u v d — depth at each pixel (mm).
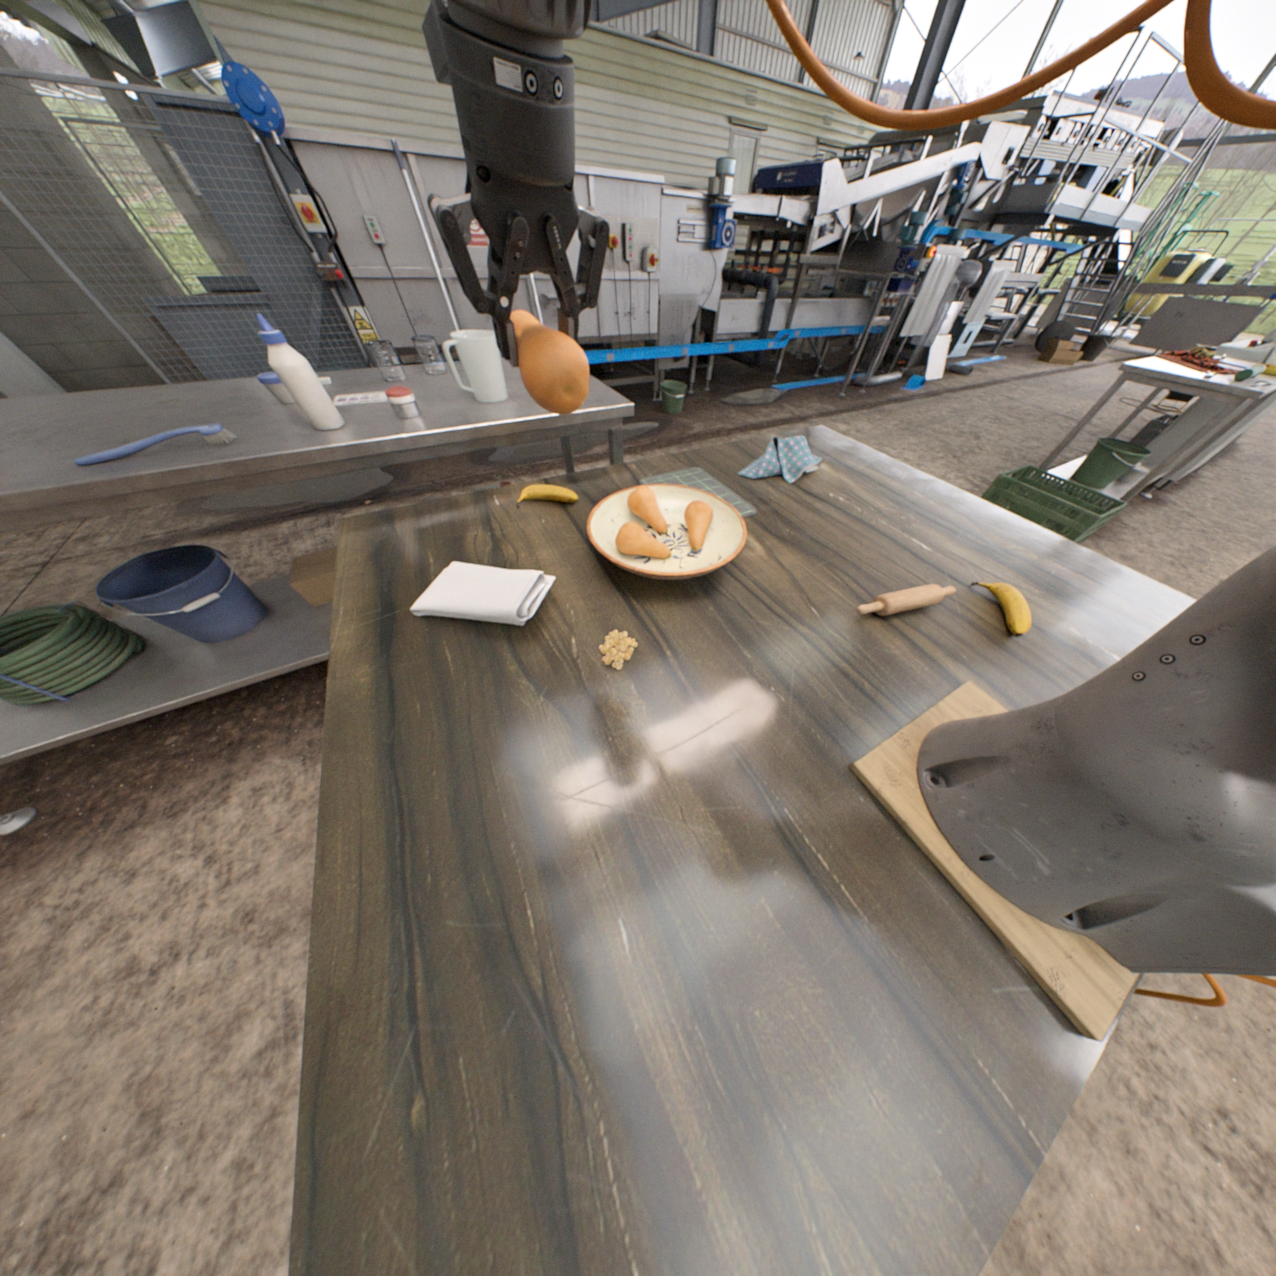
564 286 293
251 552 1884
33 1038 765
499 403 996
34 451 706
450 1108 274
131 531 1965
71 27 3344
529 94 194
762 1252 239
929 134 3778
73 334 3075
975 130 3857
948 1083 291
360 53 3415
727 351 3672
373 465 859
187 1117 708
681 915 357
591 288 309
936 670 579
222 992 824
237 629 1192
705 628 619
